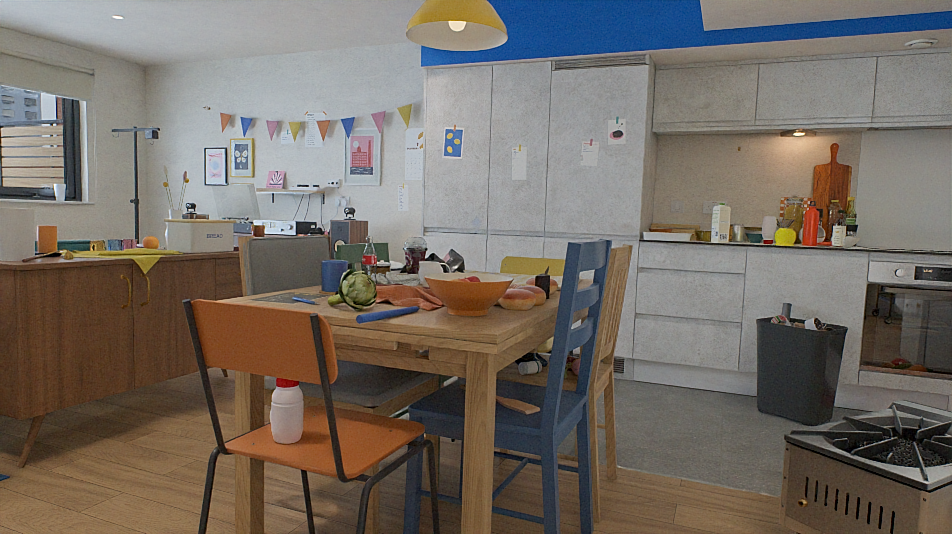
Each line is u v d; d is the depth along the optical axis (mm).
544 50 3802
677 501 2212
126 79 5928
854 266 3292
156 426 2794
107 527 1906
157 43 5242
